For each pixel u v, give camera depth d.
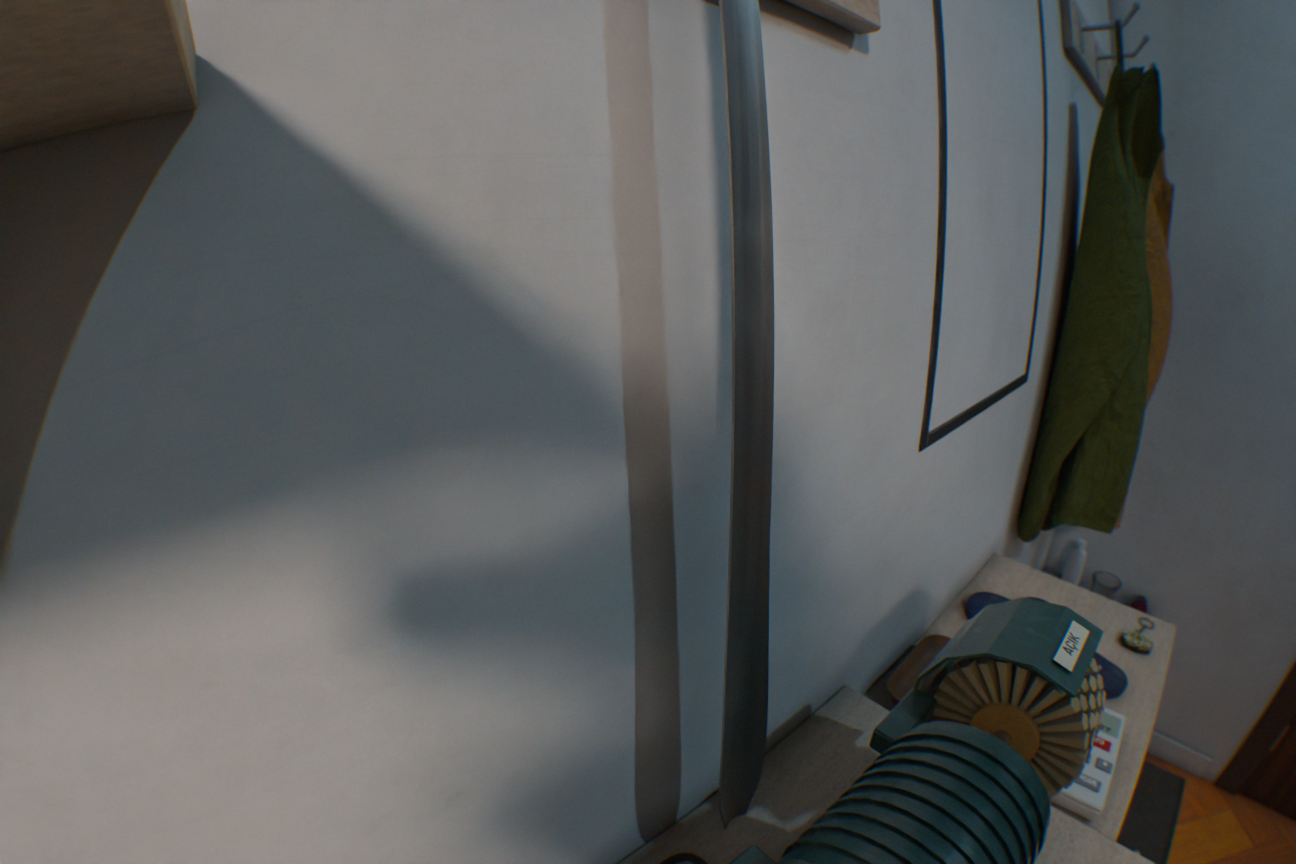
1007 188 0.483
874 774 0.265
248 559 0.168
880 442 0.418
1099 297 0.631
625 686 0.310
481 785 0.263
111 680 0.142
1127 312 0.603
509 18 0.167
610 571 0.276
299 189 0.147
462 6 0.156
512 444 0.223
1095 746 0.420
